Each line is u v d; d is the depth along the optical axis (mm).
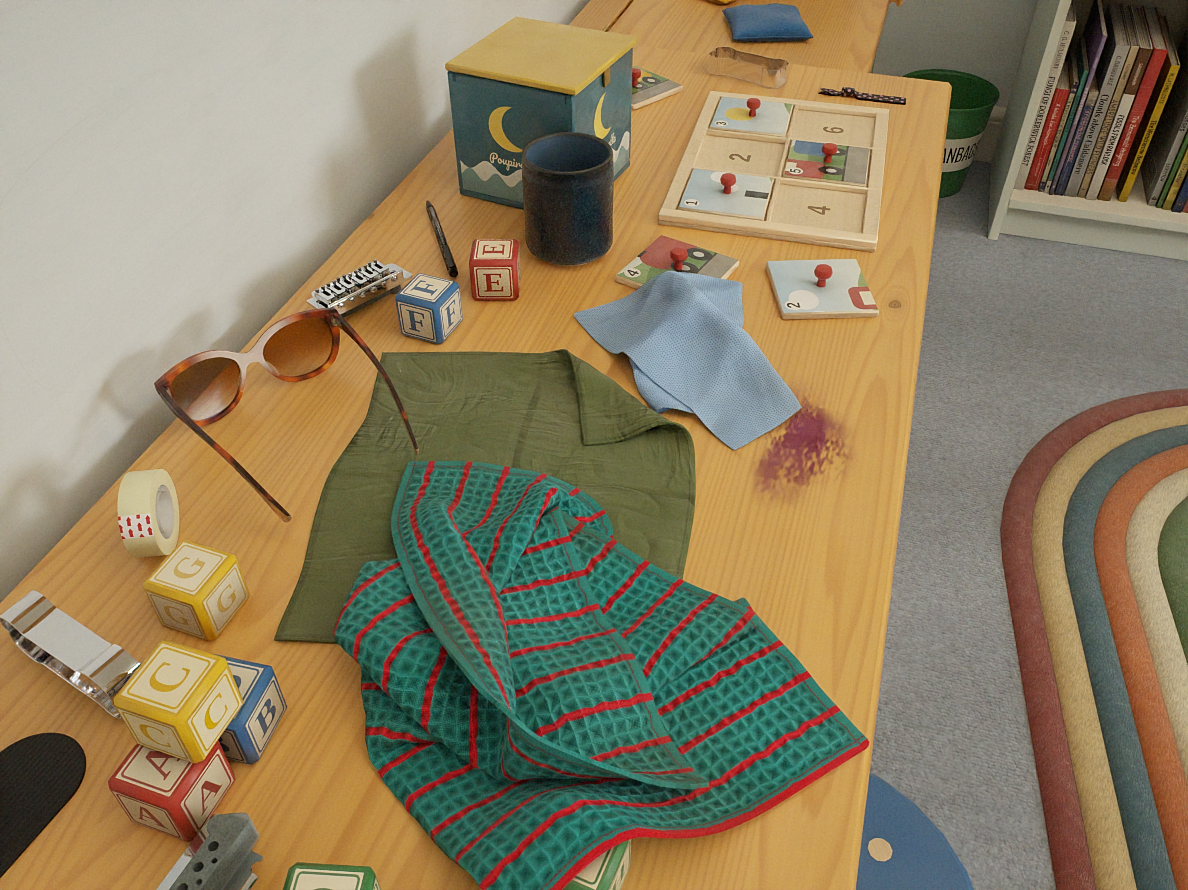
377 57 983
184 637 593
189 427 670
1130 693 1163
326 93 908
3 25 572
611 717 534
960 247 1896
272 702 535
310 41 868
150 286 735
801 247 917
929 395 1571
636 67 1209
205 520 664
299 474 696
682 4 1496
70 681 565
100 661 535
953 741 1120
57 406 671
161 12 690
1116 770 1089
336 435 726
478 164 956
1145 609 1251
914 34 2040
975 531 1356
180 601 568
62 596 616
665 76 1207
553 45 930
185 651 489
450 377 774
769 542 649
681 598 604
